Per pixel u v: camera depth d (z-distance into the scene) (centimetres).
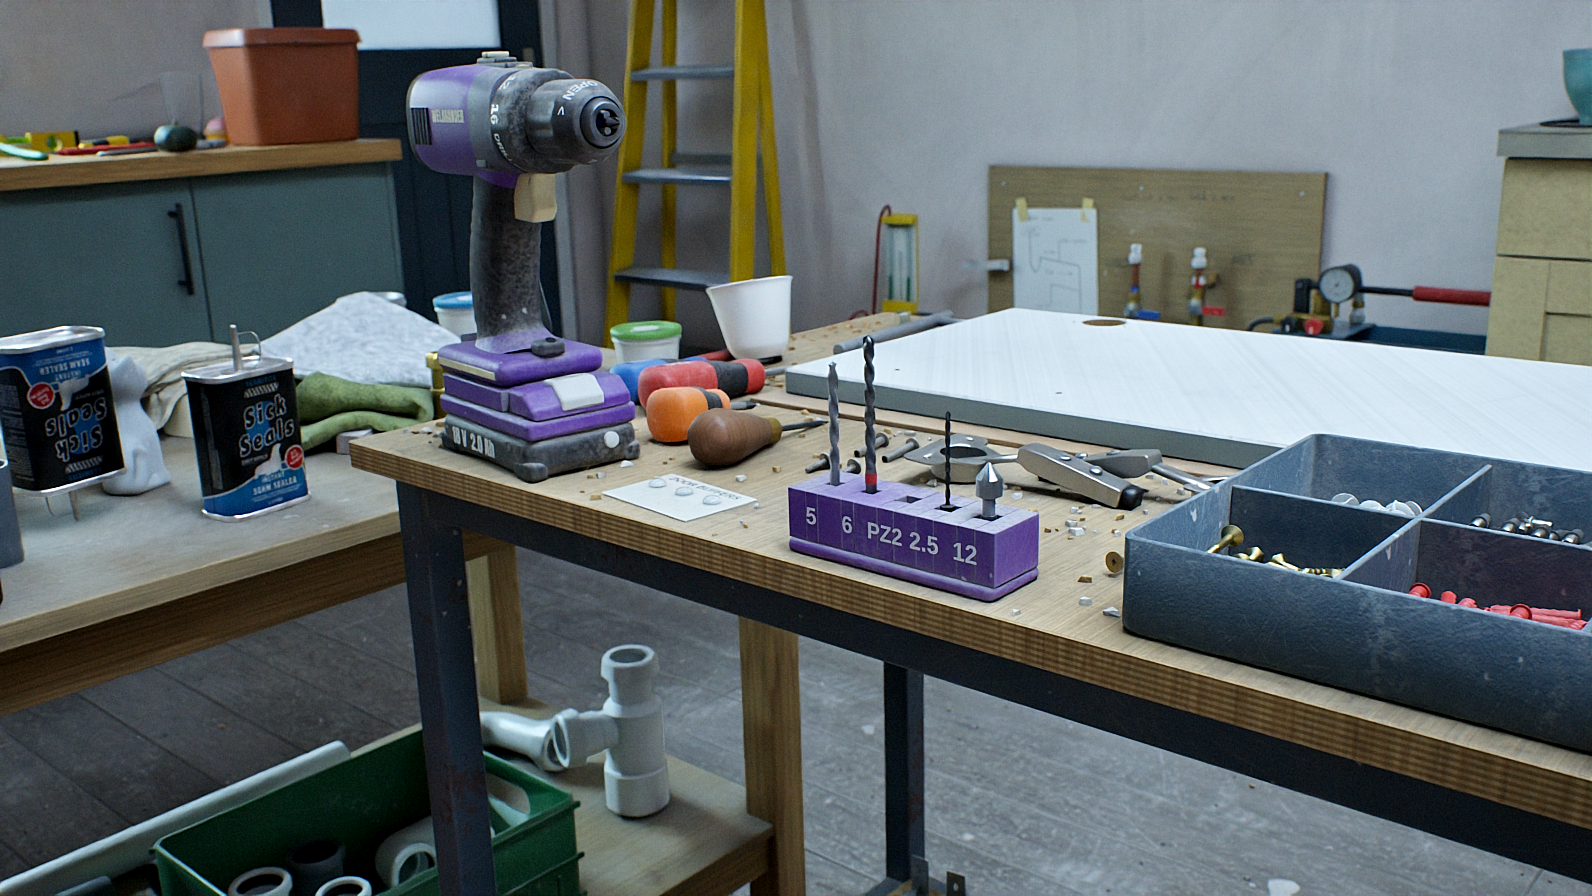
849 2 334.1
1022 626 58.2
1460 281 256.4
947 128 323.4
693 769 161.2
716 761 215.4
